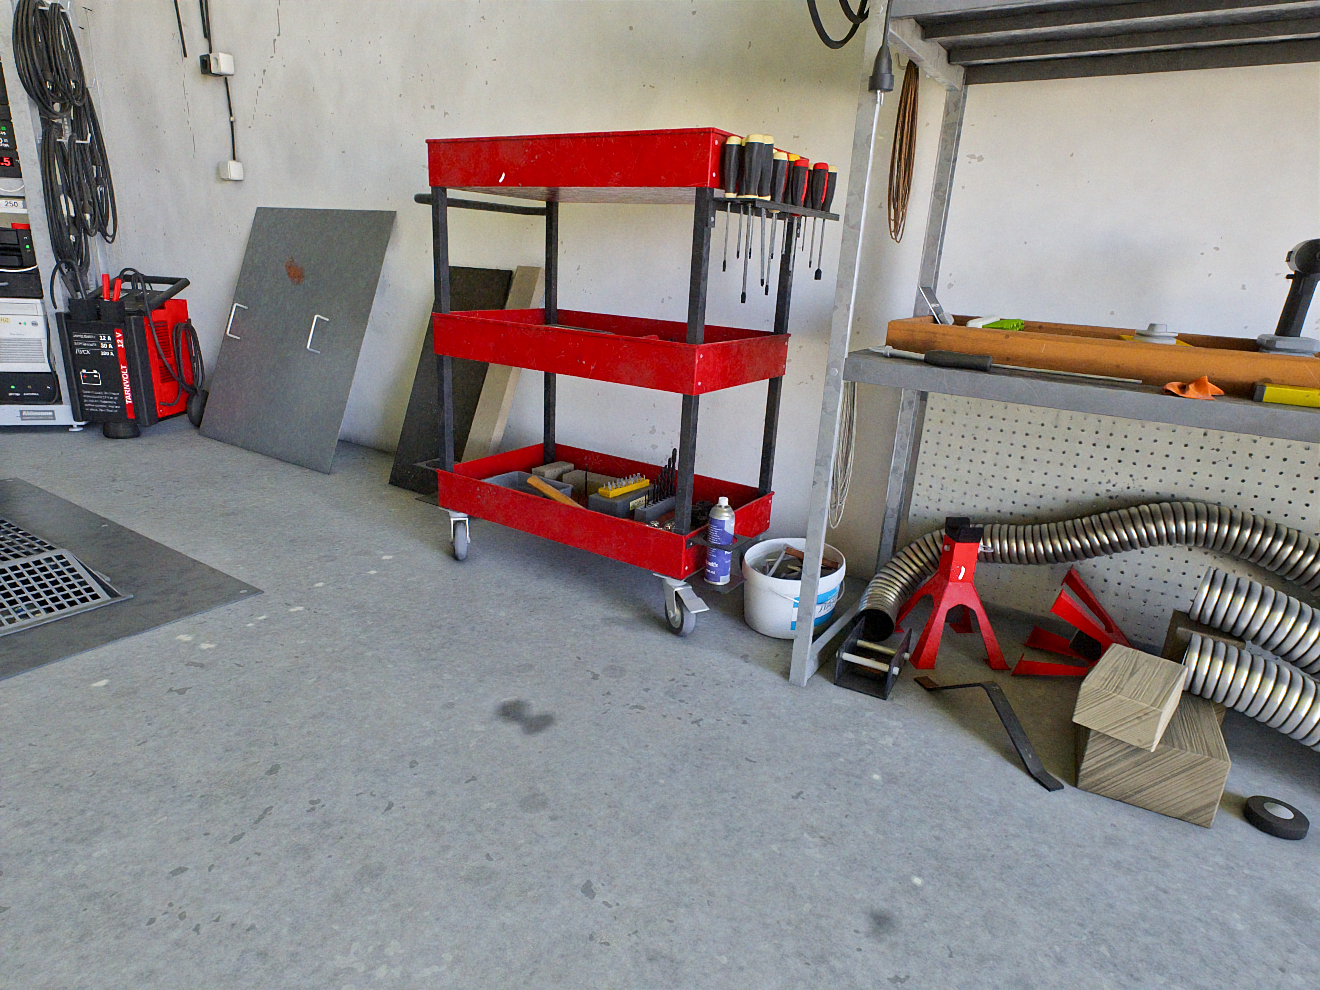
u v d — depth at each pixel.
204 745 1.212
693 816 1.116
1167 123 1.455
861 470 1.932
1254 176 1.405
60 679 1.366
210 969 0.846
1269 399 1.037
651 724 1.329
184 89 3.139
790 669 1.533
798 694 1.446
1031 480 1.645
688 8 1.913
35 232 2.756
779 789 1.183
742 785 1.187
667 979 0.863
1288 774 1.291
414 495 2.457
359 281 2.672
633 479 2.020
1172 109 1.447
